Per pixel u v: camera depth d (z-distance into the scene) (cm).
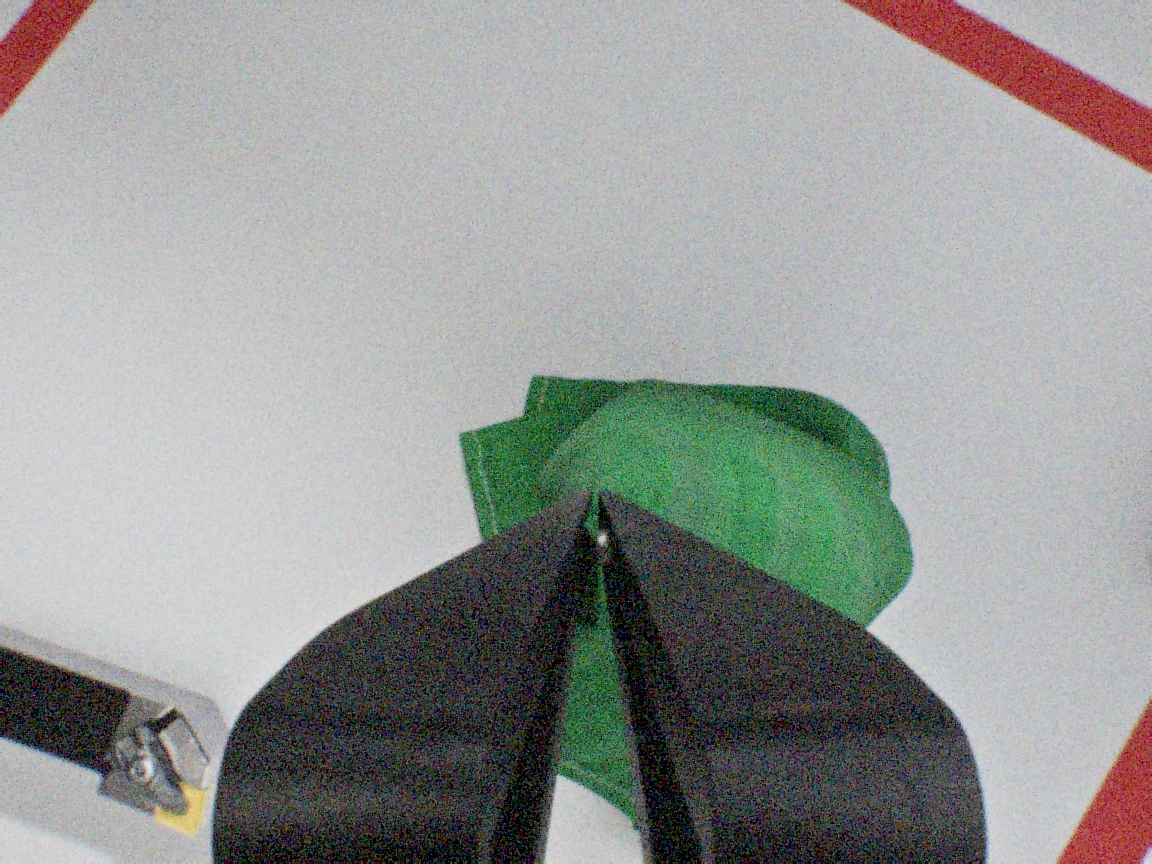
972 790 6.9
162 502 32.4
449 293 33.0
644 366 32.1
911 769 6.9
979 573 30.3
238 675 31.3
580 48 34.2
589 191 33.3
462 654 8.4
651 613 9.4
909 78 33.2
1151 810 28.8
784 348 31.9
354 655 8.3
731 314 32.2
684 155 33.2
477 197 33.5
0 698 29.2
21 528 32.6
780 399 30.9
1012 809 29.1
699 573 10.5
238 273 33.6
